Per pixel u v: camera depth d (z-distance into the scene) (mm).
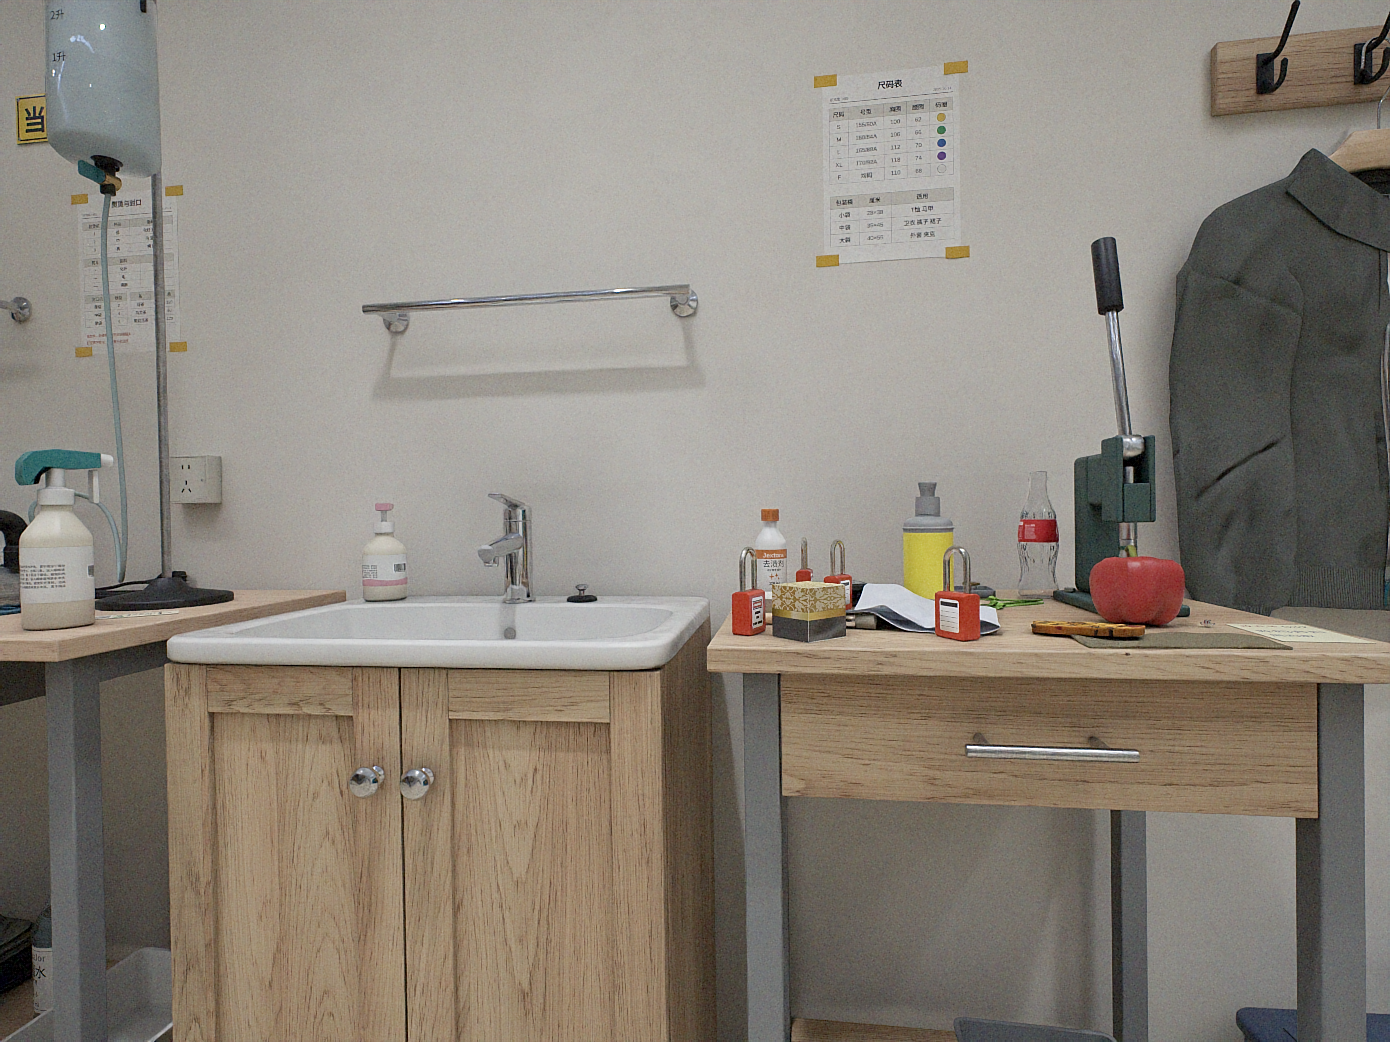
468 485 1247
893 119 1134
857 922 1162
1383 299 981
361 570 1279
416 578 1264
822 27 1148
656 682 746
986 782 669
